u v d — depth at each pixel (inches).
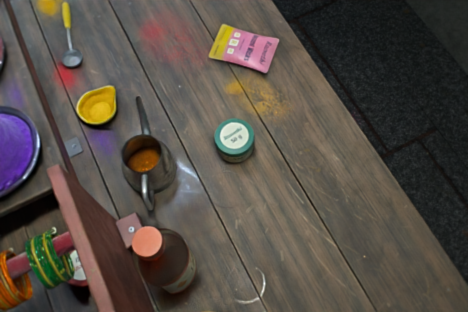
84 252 18.07
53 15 34.50
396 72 65.49
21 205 25.49
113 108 30.62
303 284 26.33
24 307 26.26
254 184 28.78
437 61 66.01
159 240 19.31
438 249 26.86
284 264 26.79
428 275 26.30
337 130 30.06
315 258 26.88
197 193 28.65
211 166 29.34
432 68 65.58
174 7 34.44
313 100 30.99
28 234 27.96
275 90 31.38
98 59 32.81
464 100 63.42
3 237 27.91
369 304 25.79
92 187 29.02
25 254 20.44
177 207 28.33
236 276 26.60
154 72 32.25
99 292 17.46
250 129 28.47
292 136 29.99
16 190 25.50
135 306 21.16
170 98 31.39
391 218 27.67
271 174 29.00
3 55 28.89
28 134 25.97
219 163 29.40
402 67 65.79
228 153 27.95
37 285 26.73
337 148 29.56
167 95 31.49
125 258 24.55
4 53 29.18
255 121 30.51
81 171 29.47
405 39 67.65
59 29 33.96
